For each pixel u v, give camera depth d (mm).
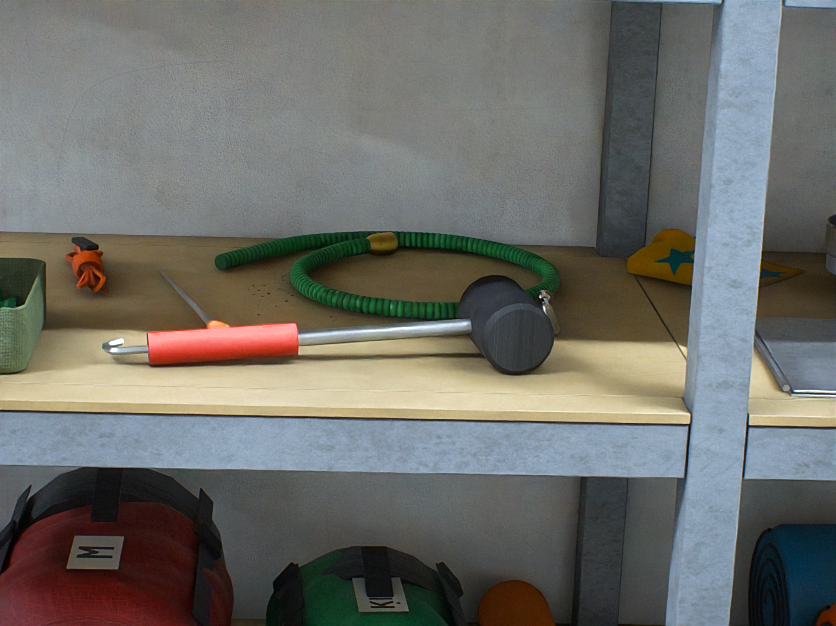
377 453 1527
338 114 1967
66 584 1664
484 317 1599
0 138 1954
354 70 1957
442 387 1567
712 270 1503
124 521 1801
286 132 1968
